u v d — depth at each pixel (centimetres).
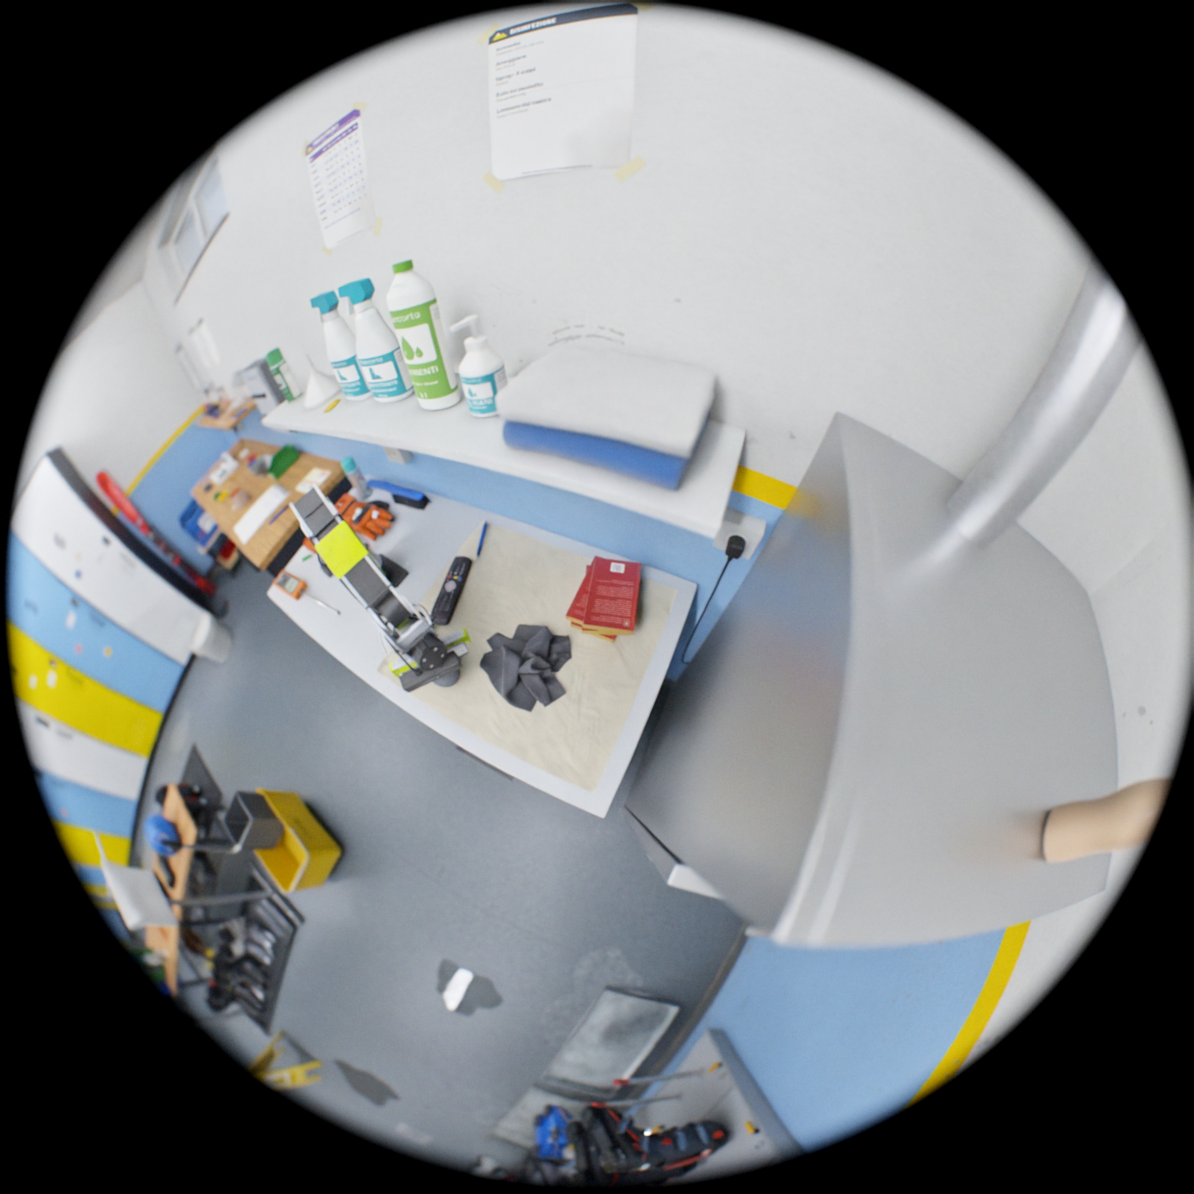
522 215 29.9
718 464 43.9
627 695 74.0
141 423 79.6
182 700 134.8
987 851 10.8
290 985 54.9
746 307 33.5
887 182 10.4
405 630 57.8
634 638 80.7
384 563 84.2
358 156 16.7
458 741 67.8
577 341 47.4
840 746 16.9
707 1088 29.5
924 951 27.3
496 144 19.1
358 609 83.4
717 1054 42.7
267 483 110.7
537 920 106.5
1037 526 28.6
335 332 43.3
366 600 50.8
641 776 113.7
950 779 14.6
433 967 87.1
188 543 159.5
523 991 85.5
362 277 42.4
